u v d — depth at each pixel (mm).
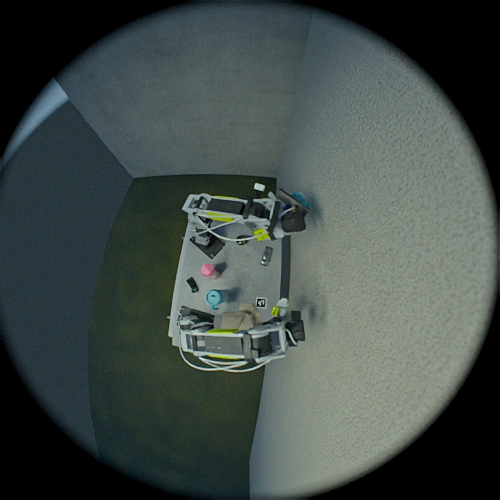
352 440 156
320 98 508
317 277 593
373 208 293
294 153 1069
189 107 1117
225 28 446
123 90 811
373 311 262
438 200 128
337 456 158
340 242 445
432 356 103
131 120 1166
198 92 969
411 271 182
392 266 229
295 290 861
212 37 508
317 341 489
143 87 838
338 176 454
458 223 97
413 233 182
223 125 1334
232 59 685
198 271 867
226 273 862
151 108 1074
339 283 426
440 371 81
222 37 512
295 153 1039
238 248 905
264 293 824
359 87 245
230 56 660
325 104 473
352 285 359
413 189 175
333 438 208
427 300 141
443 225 123
